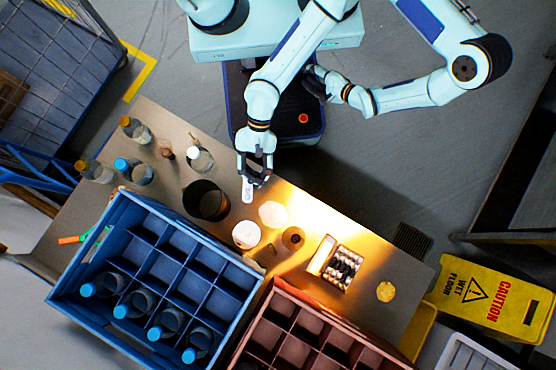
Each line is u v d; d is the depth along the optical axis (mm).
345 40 1085
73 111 1905
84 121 2078
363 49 2164
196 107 2097
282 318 1070
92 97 1918
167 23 2177
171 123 1171
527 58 2166
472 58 740
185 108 2096
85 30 1976
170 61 2140
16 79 1823
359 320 1082
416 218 2011
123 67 2115
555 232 1245
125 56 1988
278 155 2058
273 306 1075
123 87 2112
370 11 2203
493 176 2052
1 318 778
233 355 890
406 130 2089
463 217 2014
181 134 1165
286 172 2044
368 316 1084
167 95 2107
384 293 1058
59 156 2004
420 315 1796
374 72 2142
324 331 1025
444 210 2019
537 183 1469
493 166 2061
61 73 1937
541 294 1396
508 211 1821
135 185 1138
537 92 2133
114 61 1950
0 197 1510
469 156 2069
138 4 2194
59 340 823
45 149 1872
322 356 1054
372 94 1069
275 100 904
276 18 1065
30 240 1267
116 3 2194
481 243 1795
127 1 2197
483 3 2219
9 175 1005
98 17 1665
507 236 1489
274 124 1814
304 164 2052
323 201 2020
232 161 1153
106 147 1156
